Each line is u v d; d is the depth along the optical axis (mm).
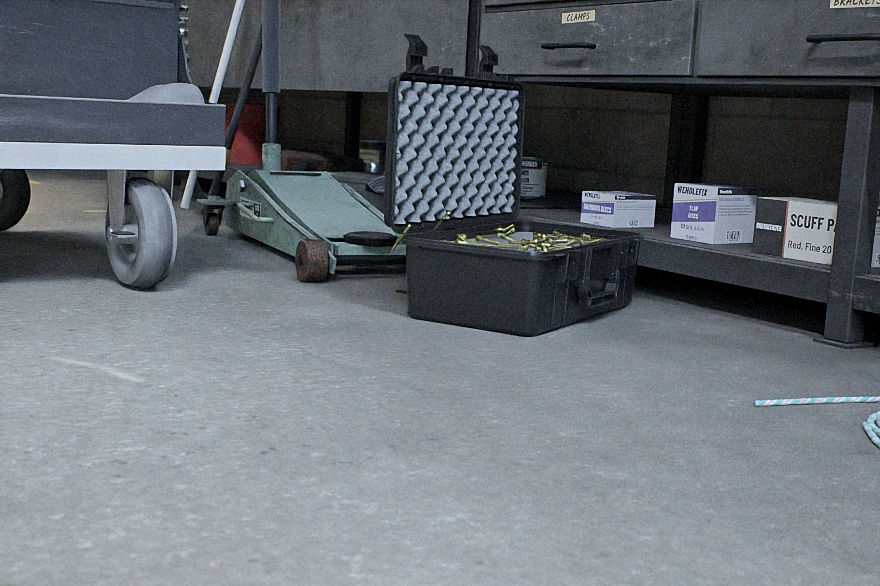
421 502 1107
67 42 2193
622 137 3649
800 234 2164
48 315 1930
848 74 1933
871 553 1034
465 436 1339
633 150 3610
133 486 1111
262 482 1142
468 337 1925
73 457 1190
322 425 1355
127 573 909
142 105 2106
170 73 2331
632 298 2433
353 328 1952
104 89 2252
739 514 1119
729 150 3281
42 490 1087
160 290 2234
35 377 1511
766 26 2072
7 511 1029
